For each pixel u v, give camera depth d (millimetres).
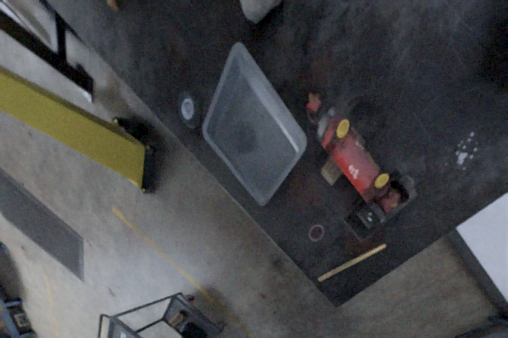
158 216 1507
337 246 477
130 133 1144
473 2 257
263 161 429
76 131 893
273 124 389
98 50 420
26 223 2092
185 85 404
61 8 402
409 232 415
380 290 1259
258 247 1374
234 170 430
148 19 368
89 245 1963
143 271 1909
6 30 851
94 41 414
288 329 1700
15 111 729
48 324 3534
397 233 423
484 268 952
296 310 1562
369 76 319
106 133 983
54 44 986
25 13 1073
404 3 274
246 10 311
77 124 880
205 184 1257
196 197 1324
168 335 2398
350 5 289
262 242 1344
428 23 276
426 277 1132
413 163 357
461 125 316
